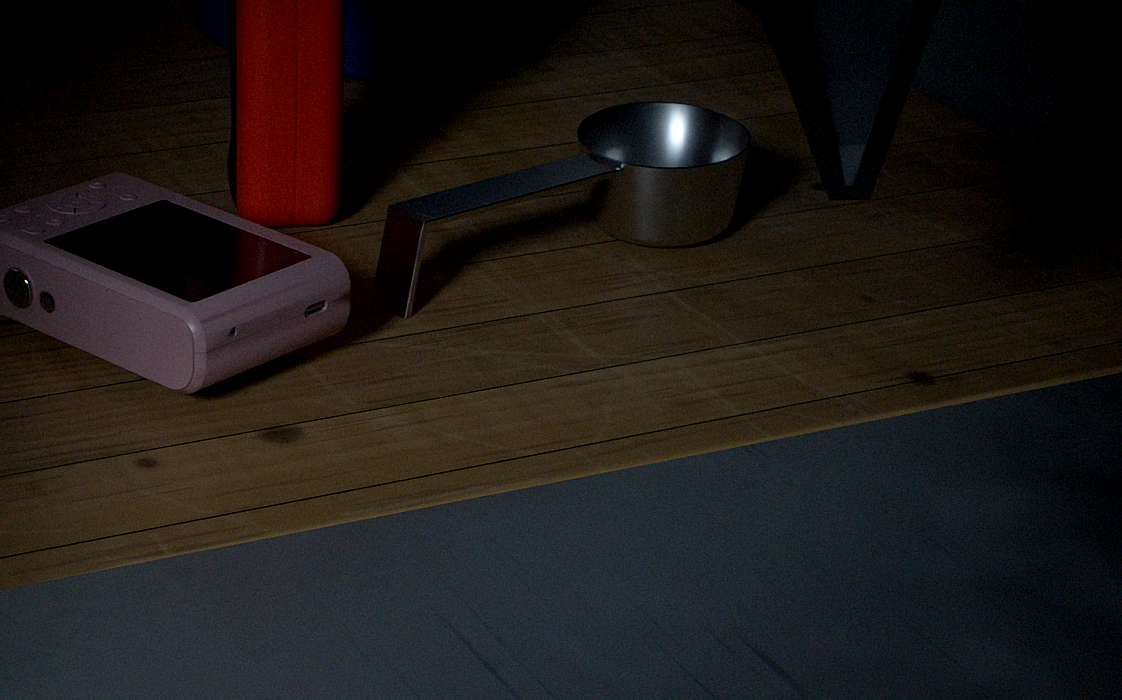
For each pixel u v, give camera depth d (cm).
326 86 79.3
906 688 59.6
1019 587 63.9
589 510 66.0
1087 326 79.1
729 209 82.3
